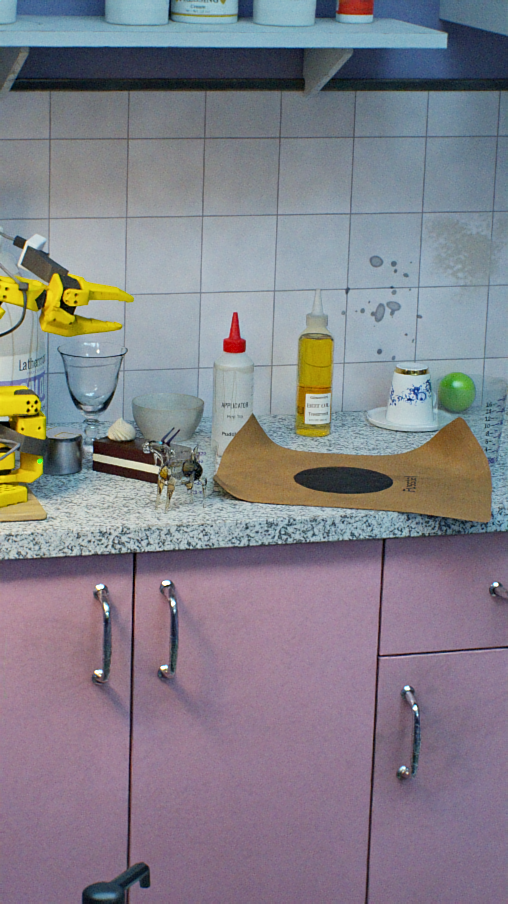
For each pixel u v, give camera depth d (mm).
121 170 3197
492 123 3331
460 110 3312
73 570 2821
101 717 2881
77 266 3215
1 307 2810
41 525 2796
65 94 3149
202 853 2969
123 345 3263
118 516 2842
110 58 3162
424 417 3301
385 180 3308
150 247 3237
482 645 3004
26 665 2836
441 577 2962
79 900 2938
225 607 2890
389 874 3053
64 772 2887
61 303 2818
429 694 3001
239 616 2898
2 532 2765
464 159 3333
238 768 2952
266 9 3064
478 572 2975
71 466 3008
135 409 3179
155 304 3260
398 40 3036
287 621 2918
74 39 2918
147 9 3004
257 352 3321
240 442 3108
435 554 2951
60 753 2878
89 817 2912
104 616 2807
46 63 3140
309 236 3298
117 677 2873
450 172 3332
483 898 3103
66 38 2915
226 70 3212
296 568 2903
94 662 2860
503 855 3094
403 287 3357
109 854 2933
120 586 2844
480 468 3054
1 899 2907
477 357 3418
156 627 2871
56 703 2860
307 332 3334
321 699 2959
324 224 3299
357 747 2992
